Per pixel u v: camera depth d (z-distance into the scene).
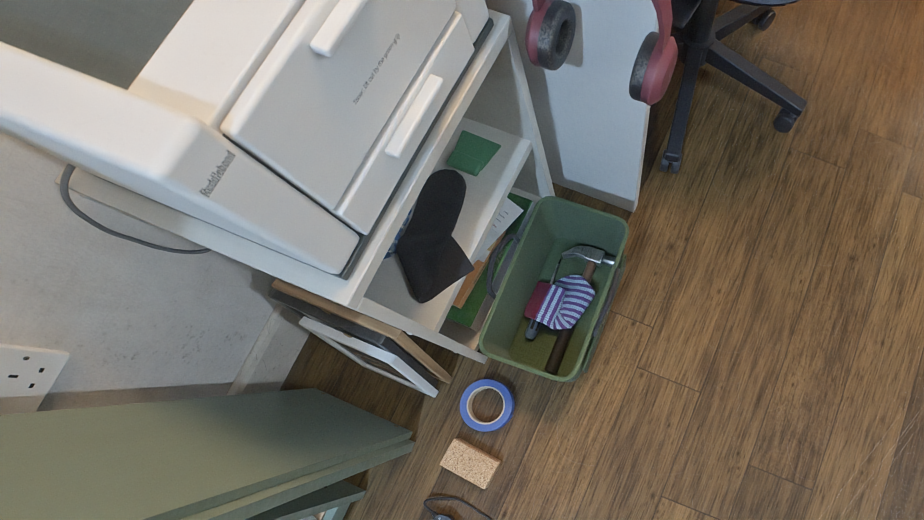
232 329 0.756
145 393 0.649
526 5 0.547
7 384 0.483
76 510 0.360
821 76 1.075
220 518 0.454
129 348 0.604
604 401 0.910
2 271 0.451
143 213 0.444
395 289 0.667
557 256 0.963
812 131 1.044
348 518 0.855
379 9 0.334
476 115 0.708
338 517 0.836
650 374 0.923
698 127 1.039
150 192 0.339
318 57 0.302
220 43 0.280
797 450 0.898
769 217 0.997
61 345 0.526
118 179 0.344
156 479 0.439
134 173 0.244
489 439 0.891
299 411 0.755
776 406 0.915
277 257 0.437
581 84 0.651
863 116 1.055
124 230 0.545
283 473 0.549
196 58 0.278
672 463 0.889
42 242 0.474
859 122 1.052
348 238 0.407
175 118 0.244
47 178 0.458
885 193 1.016
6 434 0.409
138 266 0.577
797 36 1.097
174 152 0.244
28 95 0.246
